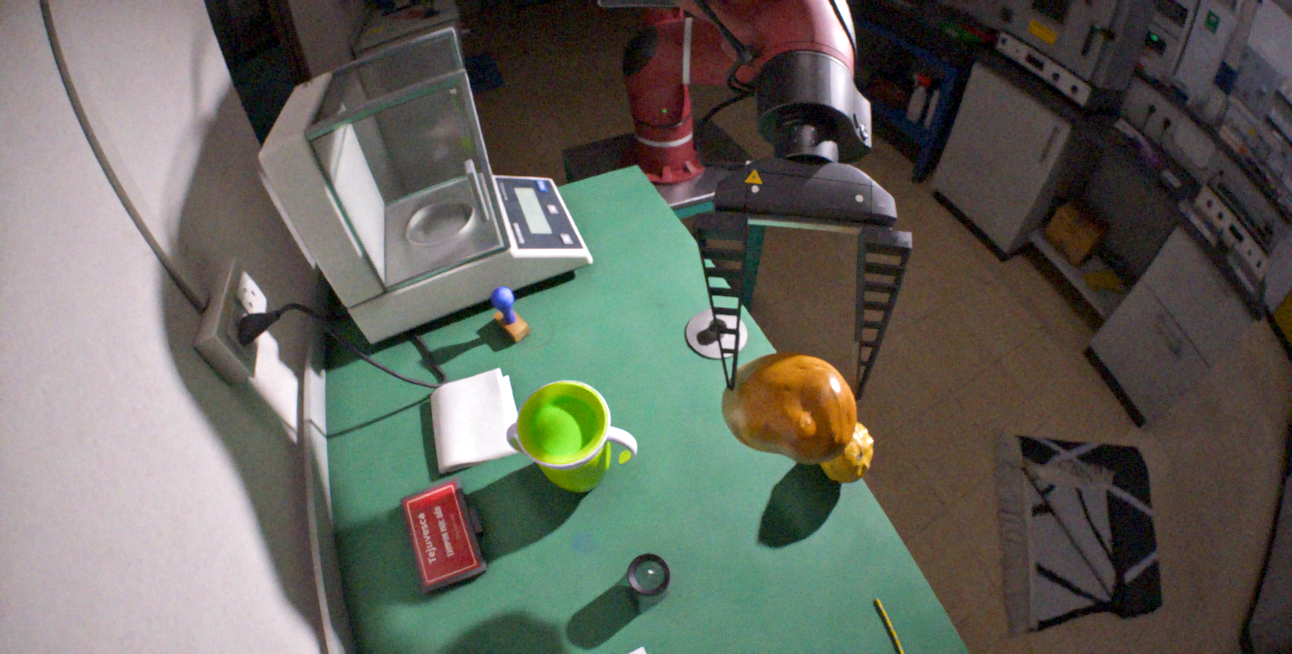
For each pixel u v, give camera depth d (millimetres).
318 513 424
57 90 101
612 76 2899
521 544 453
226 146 426
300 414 512
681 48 781
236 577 268
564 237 650
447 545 434
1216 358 863
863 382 317
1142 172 1014
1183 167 1149
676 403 556
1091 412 1365
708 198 1062
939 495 1235
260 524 340
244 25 5103
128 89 205
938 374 1494
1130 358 1257
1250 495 970
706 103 2632
